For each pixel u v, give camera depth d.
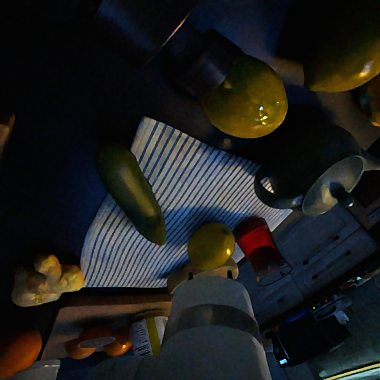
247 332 0.144
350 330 1.627
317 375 1.730
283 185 0.236
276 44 0.177
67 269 0.279
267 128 0.163
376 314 1.526
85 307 0.359
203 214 0.308
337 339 1.439
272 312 1.597
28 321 0.387
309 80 0.173
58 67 0.142
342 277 1.262
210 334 0.135
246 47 0.172
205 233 0.289
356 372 1.527
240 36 0.165
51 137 0.174
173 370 0.116
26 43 0.127
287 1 0.155
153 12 0.078
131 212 0.210
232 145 0.241
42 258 0.249
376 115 0.230
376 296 1.549
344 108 0.252
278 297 1.593
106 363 0.126
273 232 0.419
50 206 0.221
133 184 0.186
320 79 0.167
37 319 0.391
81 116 0.171
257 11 0.155
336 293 1.359
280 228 0.417
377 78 0.210
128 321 0.453
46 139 0.174
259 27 0.163
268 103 0.146
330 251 1.376
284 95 0.156
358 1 0.145
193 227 0.322
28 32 0.124
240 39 0.166
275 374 2.014
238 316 0.154
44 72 0.141
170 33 0.084
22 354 0.346
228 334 0.136
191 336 0.137
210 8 0.145
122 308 0.404
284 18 0.163
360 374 1.461
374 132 0.305
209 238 0.283
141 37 0.084
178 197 0.270
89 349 0.466
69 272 0.278
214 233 0.285
